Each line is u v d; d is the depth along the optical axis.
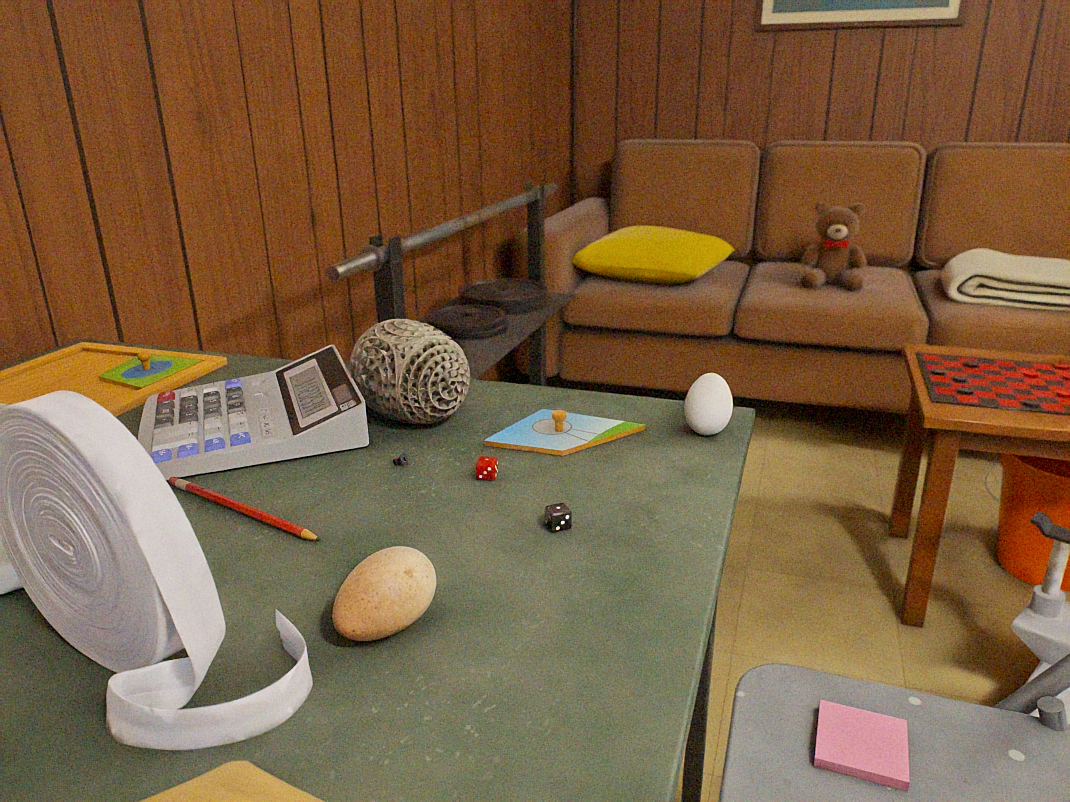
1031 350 2.075
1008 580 1.741
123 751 0.394
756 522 1.982
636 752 0.390
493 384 0.871
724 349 2.358
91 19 1.050
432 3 1.937
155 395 0.812
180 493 0.644
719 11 2.825
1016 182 2.477
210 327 1.324
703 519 0.597
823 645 1.547
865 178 2.610
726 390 0.717
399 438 0.740
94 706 0.423
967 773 0.693
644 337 2.434
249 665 0.451
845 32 2.728
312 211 1.560
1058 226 2.471
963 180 2.519
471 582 0.524
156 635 0.401
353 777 0.377
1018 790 0.675
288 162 1.474
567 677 0.439
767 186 2.727
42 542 0.440
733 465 0.680
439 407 0.730
